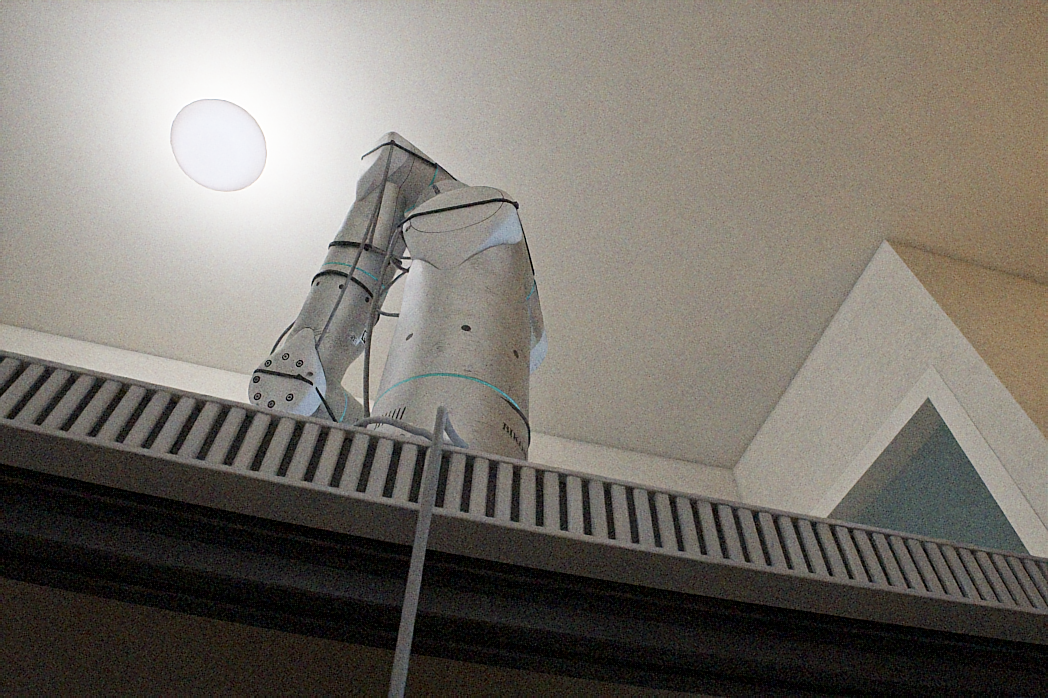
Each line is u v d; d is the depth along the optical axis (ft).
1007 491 5.062
